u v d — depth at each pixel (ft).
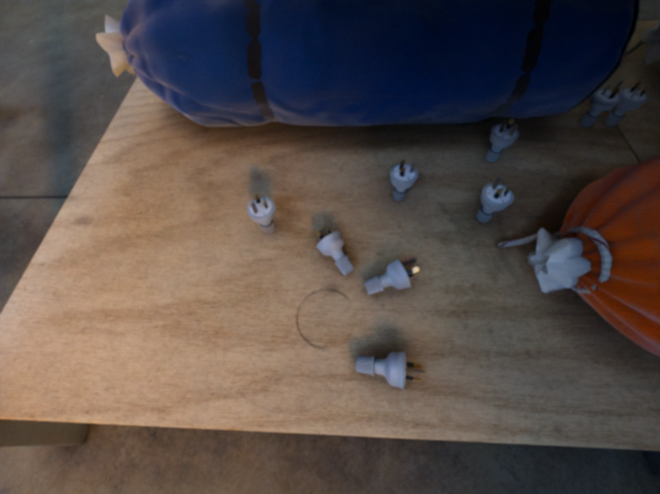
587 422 1.070
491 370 1.170
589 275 1.055
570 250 1.028
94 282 1.460
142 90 2.232
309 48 1.449
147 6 1.469
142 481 1.601
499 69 1.433
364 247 1.471
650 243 0.942
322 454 1.615
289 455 1.621
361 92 1.540
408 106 1.577
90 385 1.227
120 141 1.962
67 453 1.684
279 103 1.629
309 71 1.481
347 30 1.425
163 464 1.633
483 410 1.106
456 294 1.328
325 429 1.105
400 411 1.119
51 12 4.506
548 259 1.138
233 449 1.649
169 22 1.425
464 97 1.527
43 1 4.719
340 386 1.173
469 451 1.585
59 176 2.774
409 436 1.080
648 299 0.946
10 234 2.473
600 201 1.096
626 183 1.063
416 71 1.469
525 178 1.624
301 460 1.607
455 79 1.477
